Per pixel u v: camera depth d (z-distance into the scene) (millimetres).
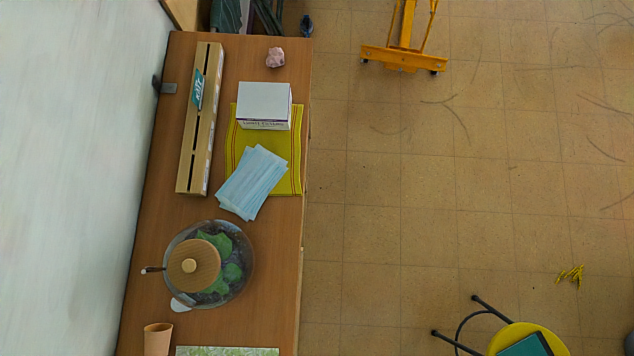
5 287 486
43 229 548
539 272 1713
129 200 795
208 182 856
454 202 1787
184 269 592
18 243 503
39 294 547
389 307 1666
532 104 1918
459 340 1637
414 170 1822
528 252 1735
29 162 514
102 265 707
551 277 1709
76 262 629
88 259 662
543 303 1680
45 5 528
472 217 1770
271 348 771
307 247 1724
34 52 513
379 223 1756
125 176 773
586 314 1672
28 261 522
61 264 591
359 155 1836
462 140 1864
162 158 869
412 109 1900
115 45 710
